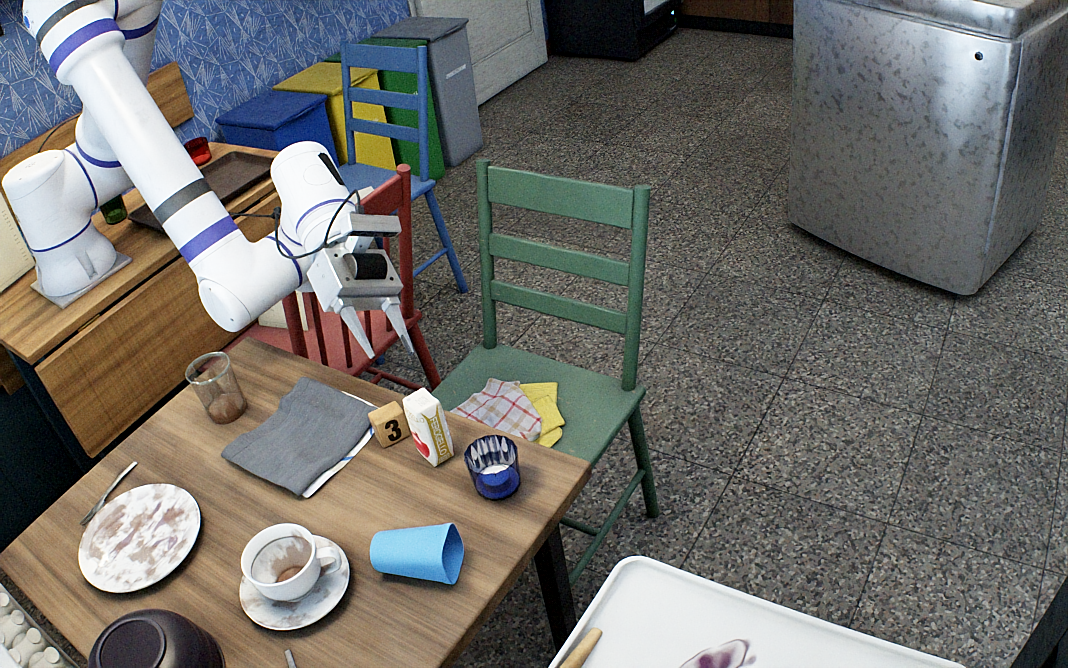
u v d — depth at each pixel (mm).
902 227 2384
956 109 2045
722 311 2497
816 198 2623
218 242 1163
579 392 1612
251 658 869
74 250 1573
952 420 2004
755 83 3950
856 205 2486
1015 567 1616
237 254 1179
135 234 1793
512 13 4132
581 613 1710
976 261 2272
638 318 1526
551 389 1624
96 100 1087
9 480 1980
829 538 1776
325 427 1151
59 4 1031
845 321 2385
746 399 2177
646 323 2495
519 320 2585
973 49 1912
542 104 4009
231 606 932
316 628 899
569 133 3684
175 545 1005
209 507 1071
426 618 898
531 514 1007
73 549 1024
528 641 1668
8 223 1648
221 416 1226
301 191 1165
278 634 895
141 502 1072
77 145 1517
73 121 2276
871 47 2148
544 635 1676
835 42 2246
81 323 1539
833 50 2268
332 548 913
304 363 1310
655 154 3412
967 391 2079
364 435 1146
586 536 1878
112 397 1617
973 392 2073
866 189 2422
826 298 2486
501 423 1553
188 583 965
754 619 866
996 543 1678
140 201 1944
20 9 2004
